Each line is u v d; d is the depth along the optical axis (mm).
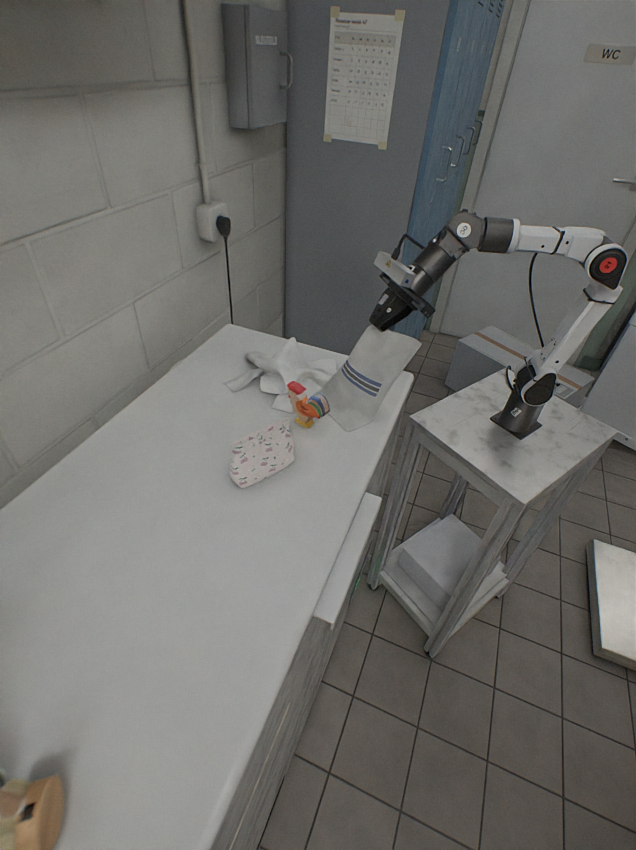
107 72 801
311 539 729
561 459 967
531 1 1920
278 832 1084
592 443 1013
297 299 1812
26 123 698
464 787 1171
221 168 1191
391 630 1473
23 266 763
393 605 1539
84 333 928
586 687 1374
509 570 1473
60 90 734
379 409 998
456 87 1425
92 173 833
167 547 703
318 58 1286
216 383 1037
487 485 929
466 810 1136
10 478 867
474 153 2329
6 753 495
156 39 877
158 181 994
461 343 2358
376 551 1432
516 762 1219
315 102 1357
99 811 463
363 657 1404
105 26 772
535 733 1273
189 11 911
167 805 470
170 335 1199
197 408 965
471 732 1266
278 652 593
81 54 747
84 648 583
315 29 1248
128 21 810
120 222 929
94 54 768
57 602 627
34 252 775
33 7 659
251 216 1405
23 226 741
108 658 575
